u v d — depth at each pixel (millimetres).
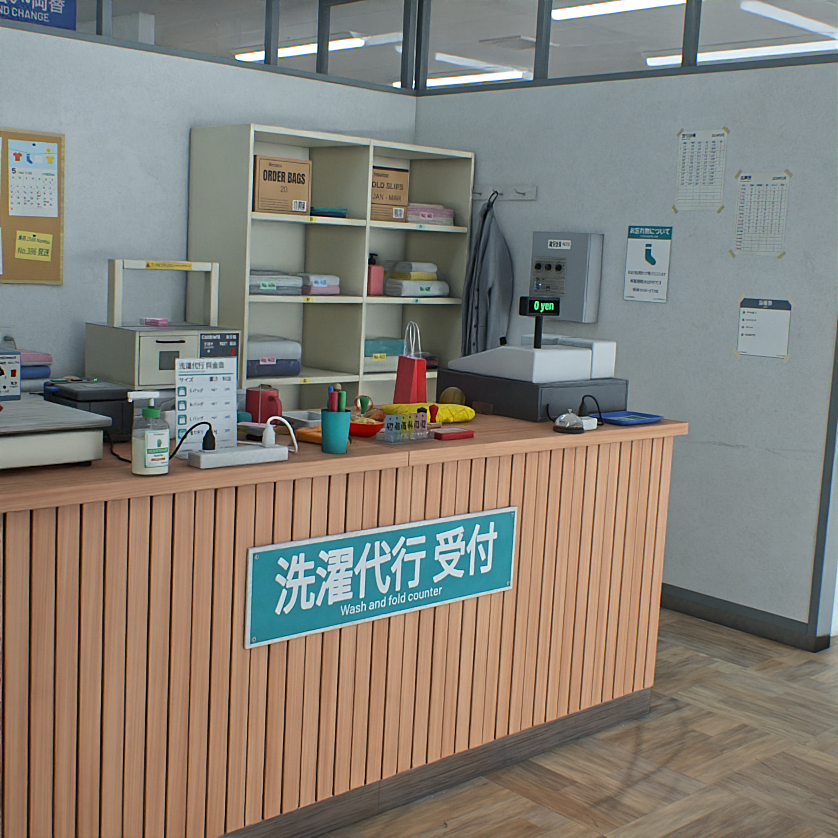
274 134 4712
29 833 2282
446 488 2925
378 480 2773
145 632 2399
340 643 2760
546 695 3308
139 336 4392
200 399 2566
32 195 4443
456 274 5494
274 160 4696
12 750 2234
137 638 2388
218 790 2575
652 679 3644
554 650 3299
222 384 2597
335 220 4907
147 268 4454
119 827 2415
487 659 3118
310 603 2668
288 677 2664
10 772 2238
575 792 3100
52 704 2276
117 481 2268
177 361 2526
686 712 3691
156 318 4583
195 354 4457
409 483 2838
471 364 3558
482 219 5257
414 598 2888
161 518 2387
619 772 3234
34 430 2278
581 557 3328
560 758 3305
